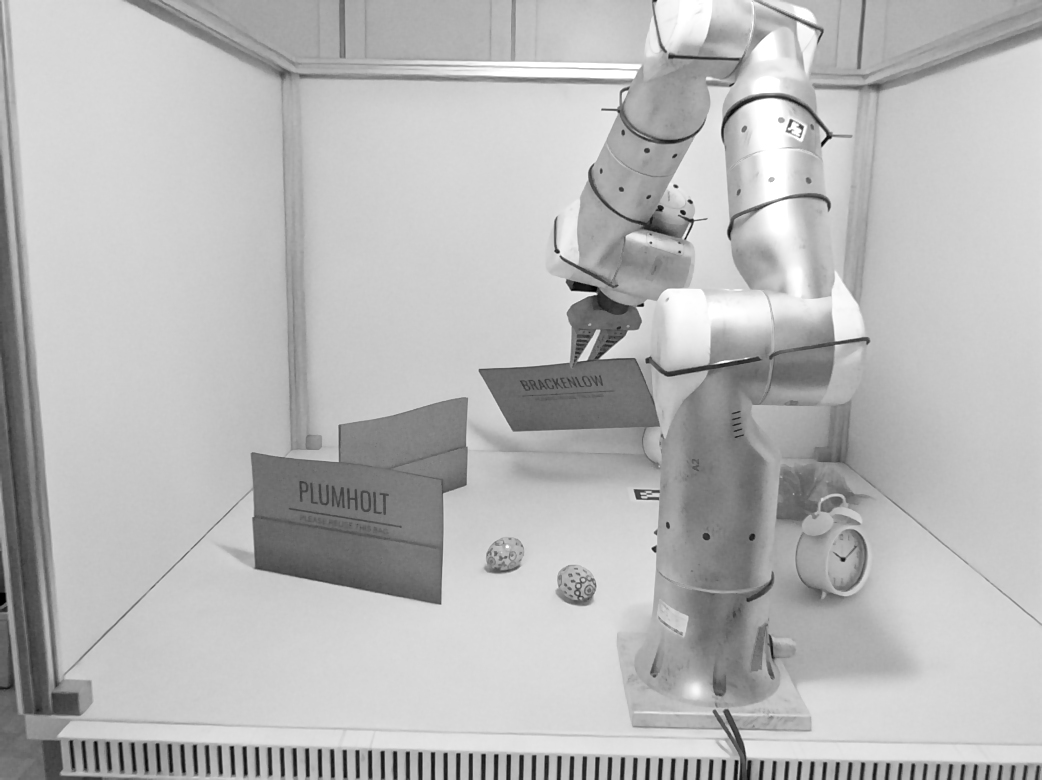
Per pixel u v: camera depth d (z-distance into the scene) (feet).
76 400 3.397
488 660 3.533
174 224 4.288
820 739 3.049
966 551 4.634
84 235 3.426
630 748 2.987
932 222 5.125
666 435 3.158
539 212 6.261
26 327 2.876
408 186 6.239
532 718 3.135
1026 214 4.134
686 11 3.328
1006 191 4.316
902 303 5.523
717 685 3.160
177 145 4.297
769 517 3.114
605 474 6.063
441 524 3.944
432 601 4.025
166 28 4.129
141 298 3.945
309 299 6.398
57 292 3.240
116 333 3.714
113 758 2.989
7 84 2.733
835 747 3.012
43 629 3.012
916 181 5.353
